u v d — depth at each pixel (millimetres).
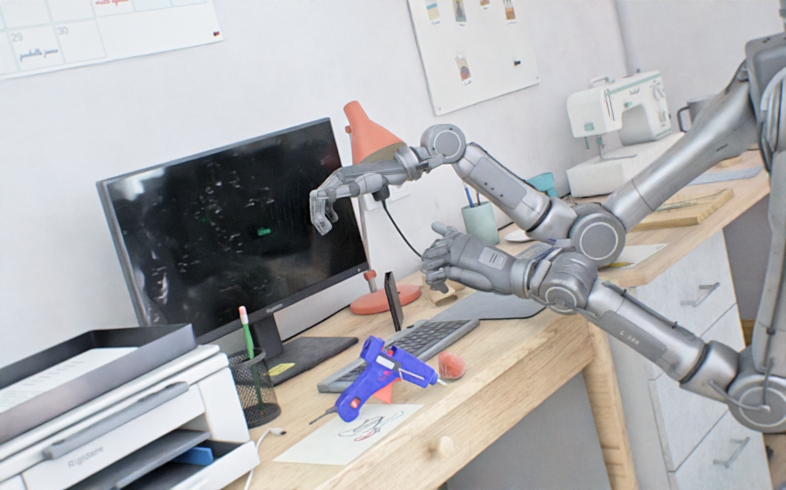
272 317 1689
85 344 1416
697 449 1856
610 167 2454
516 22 2576
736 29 2829
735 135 1669
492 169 1696
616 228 1711
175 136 1713
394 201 2155
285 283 1667
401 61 2211
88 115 1584
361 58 2107
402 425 1237
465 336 1561
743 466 2019
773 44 1348
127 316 1611
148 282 1472
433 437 1325
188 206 1533
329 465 1166
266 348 1675
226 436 1266
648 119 2624
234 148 1605
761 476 2090
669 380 1787
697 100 2852
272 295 1645
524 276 1468
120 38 1638
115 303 1595
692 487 1826
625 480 1728
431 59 2281
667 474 1789
